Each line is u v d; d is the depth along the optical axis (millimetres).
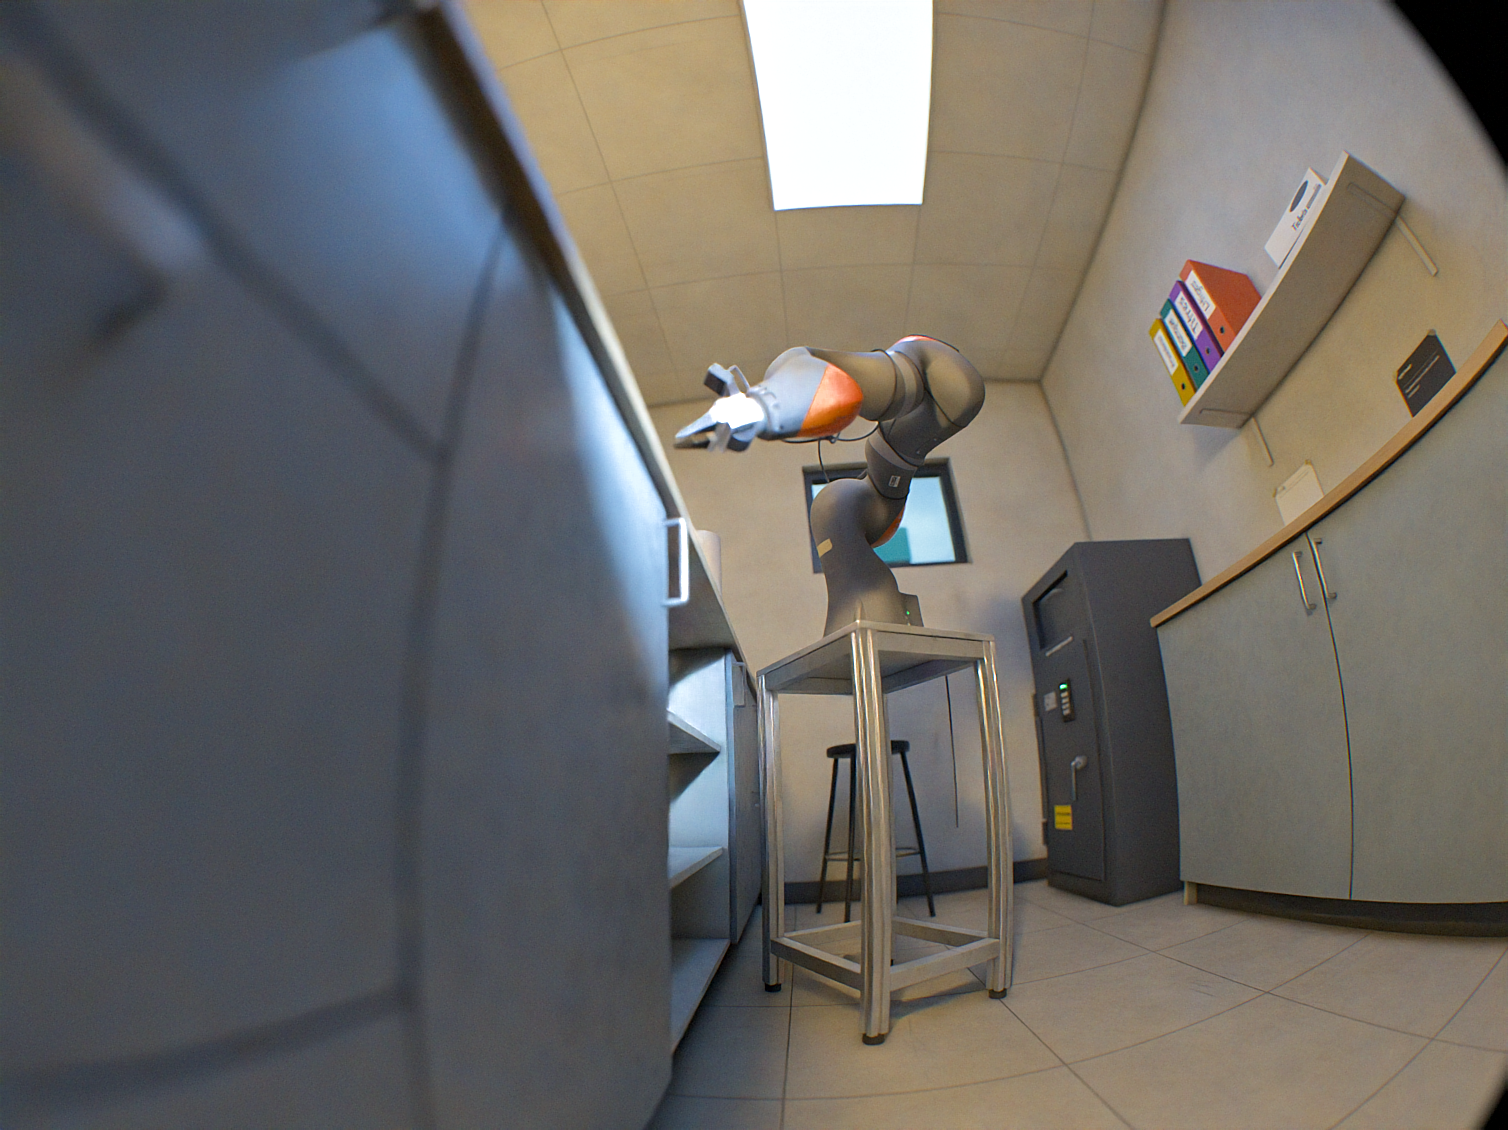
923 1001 1030
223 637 151
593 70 1354
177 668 132
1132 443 1970
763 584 2815
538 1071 314
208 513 145
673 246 2152
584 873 443
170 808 123
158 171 97
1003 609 2528
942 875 2267
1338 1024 294
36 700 84
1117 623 1653
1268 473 1141
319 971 167
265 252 154
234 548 157
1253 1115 262
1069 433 2563
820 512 1370
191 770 133
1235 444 1285
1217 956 756
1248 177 769
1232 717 1052
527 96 1429
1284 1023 396
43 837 79
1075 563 1773
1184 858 1215
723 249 2166
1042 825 2047
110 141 73
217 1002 120
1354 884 516
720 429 884
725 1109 670
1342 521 619
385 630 238
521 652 372
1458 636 307
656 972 624
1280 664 861
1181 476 1649
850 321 2548
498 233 353
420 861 243
